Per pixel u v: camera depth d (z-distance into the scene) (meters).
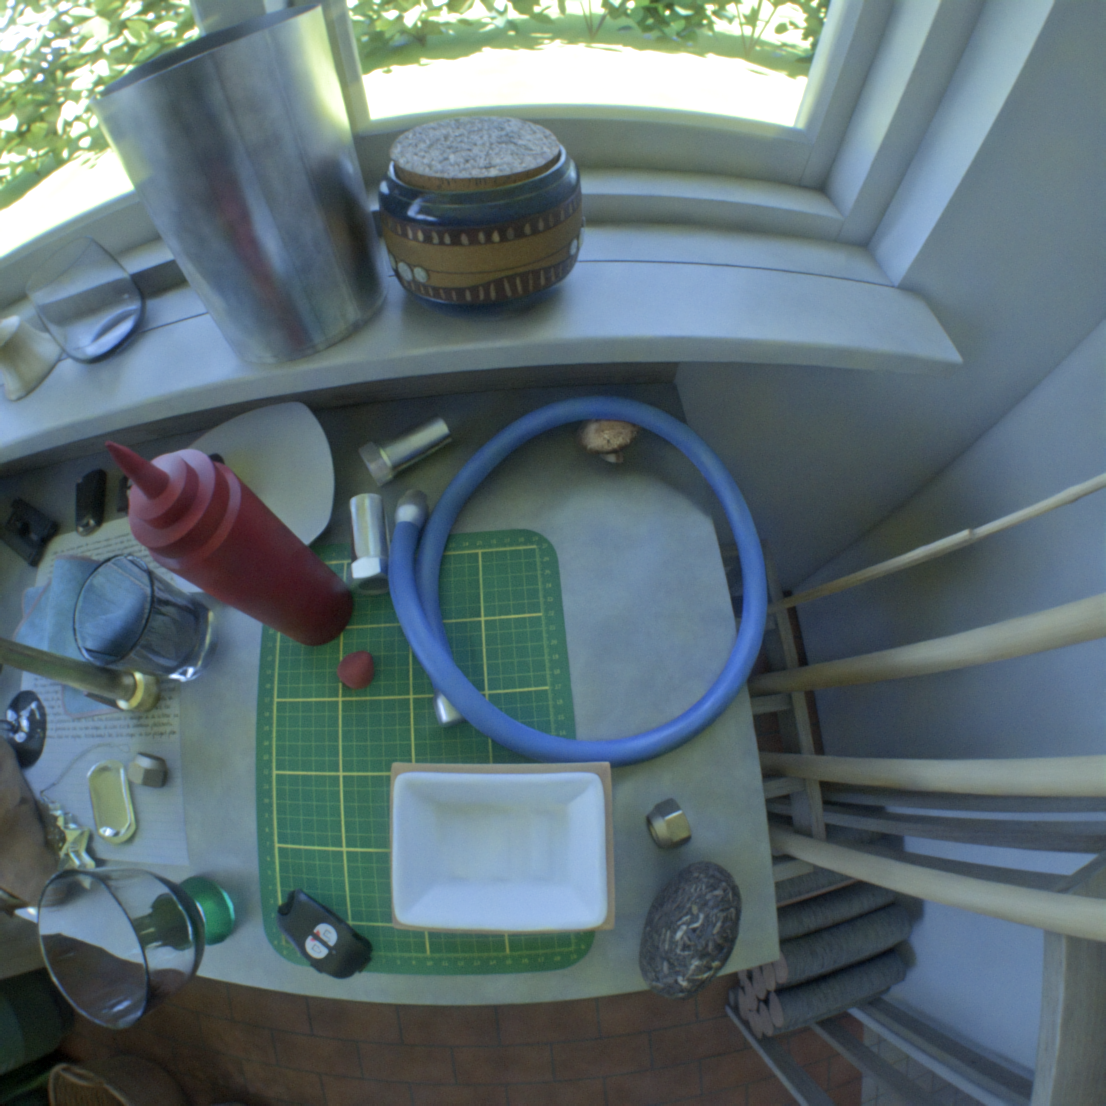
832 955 0.623
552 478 0.378
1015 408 0.506
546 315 0.308
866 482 0.701
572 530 0.361
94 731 0.289
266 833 0.271
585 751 0.285
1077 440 0.411
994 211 0.255
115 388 0.291
